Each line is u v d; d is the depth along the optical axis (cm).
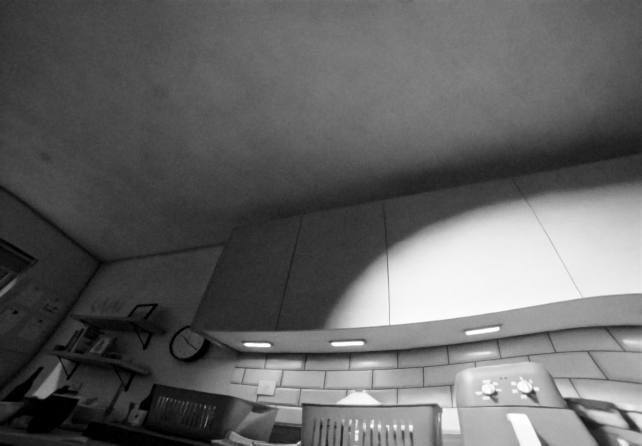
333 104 137.2
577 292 76.1
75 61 125.0
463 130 138.4
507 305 83.4
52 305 225.5
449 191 134.7
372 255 121.9
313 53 118.2
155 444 62.4
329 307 109.2
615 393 79.8
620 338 89.0
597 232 87.8
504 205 115.5
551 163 143.5
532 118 126.1
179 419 77.5
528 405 62.6
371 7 99.7
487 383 68.6
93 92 138.4
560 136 130.3
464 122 134.9
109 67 127.0
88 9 107.2
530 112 123.9
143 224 225.2
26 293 209.3
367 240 129.6
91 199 209.0
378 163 160.8
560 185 110.7
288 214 198.8
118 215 220.3
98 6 106.0
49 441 94.2
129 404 138.9
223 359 147.7
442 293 96.6
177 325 179.2
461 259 104.3
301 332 112.3
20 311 202.3
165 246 245.2
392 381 110.1
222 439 69.5
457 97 125.5
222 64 125.1
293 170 170.7
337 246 133.2
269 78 129.5
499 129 134.3
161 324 184.6
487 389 67.4
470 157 149.8
